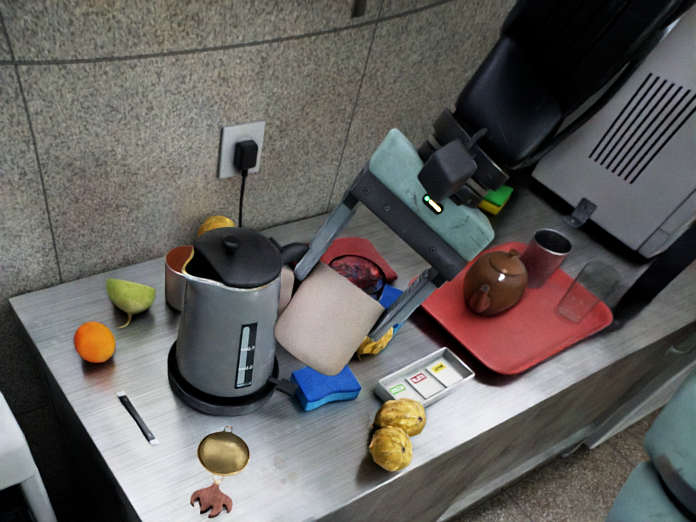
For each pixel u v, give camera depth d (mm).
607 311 1079
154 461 781
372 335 507
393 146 394
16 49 676
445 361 963
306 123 963
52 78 710
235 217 1046
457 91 1105
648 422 2288
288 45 842
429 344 986
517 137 371
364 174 410
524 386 966
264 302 702
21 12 661
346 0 850
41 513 835
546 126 369
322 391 857
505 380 967
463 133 376
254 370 790
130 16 711
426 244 434
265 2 786
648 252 1194
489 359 983
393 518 1246
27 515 956
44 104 725
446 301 1050
